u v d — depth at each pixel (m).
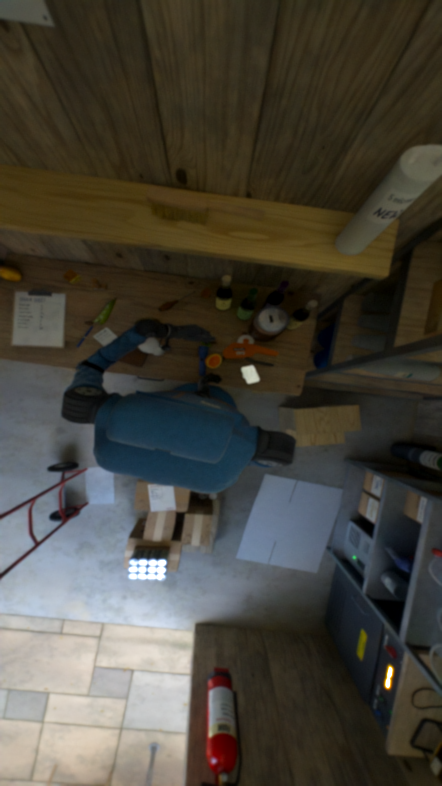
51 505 1.976
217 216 0.677
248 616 2.023
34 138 0.582
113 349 0.841
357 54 0.386
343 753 1.341
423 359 0.741
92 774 1.998
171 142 0.554
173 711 2.012
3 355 1.118
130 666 2.001
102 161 0.621
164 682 2.009
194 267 1.075
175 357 1.139
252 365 1.139
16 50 0.429
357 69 0.403
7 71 0.460
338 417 1.574
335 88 0.430
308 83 0.427
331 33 0.368
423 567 1.247
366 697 1.447
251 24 0.369
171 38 0.393
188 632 2.012
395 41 0.369
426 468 1.861
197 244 0.676
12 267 1.117
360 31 0.363
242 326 1.146
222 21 0.369
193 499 1.811
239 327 1.146
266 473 2.020
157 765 2.012
